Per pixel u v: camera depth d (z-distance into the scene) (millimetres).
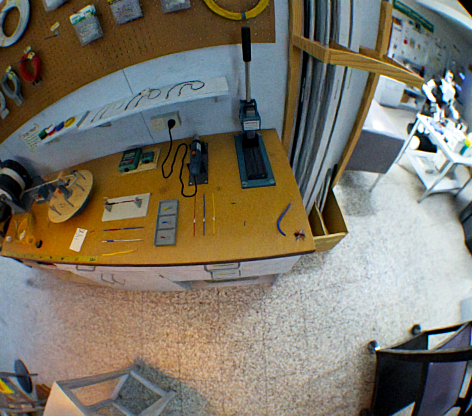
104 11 330
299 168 1022
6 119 541
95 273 877
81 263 635
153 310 1305
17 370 800
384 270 1196
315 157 942
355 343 964
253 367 1018
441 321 748
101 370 1026
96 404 642
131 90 680
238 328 1183
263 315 1210
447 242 1113
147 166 839
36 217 816
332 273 1284
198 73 650
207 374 1020
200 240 634
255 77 671
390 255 1246
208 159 827
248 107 658
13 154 785
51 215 698
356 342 965
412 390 434
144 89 648
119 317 1285
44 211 828
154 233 668
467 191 1310
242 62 613
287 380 926
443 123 954
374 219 1445
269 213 655
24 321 1217
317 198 1332
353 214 1507
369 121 1290
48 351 1064
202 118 846
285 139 911
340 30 386
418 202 1417
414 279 1073
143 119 817
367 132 1059
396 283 1111
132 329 1229
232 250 603
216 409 857
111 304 1346
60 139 812
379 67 330
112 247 657
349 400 708
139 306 1328
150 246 642
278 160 779
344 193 1631
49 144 816
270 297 1271
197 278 907
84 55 463
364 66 344
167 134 910
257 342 1113
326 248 1342
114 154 962
